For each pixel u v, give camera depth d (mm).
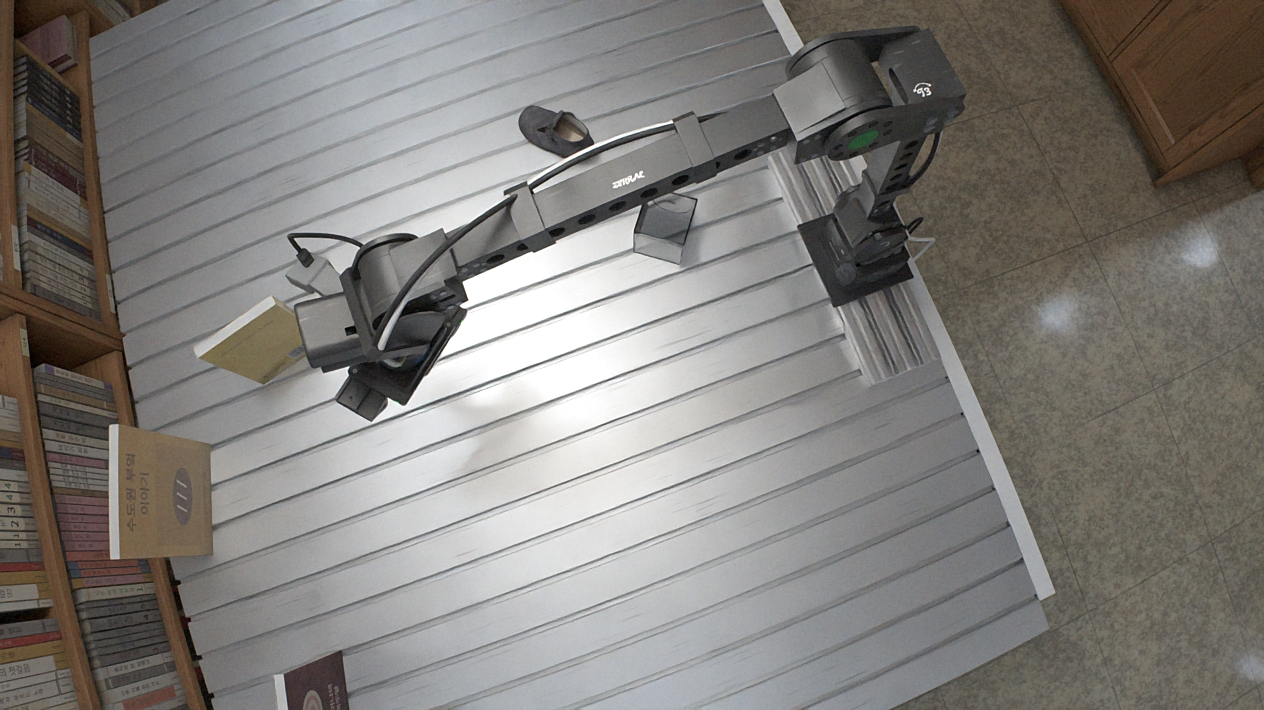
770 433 1063
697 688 988
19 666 837
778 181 1133
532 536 1031
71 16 1496
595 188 568
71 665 934
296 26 1209
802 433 1063
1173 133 1785
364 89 1180
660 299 1104
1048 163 1929
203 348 892
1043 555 1705
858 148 572
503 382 1077
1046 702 1629
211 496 1038
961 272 1857
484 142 1158
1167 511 1726
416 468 1050
